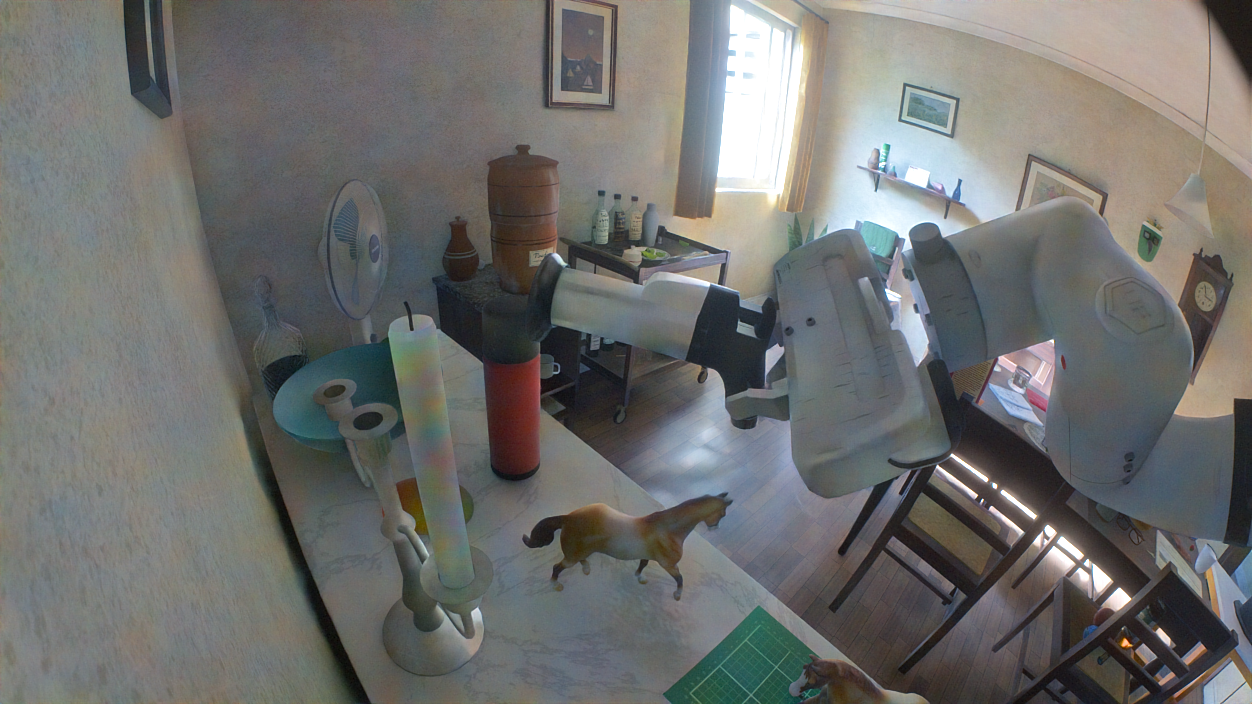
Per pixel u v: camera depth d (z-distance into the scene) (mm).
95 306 135
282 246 1367
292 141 1185
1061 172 1356
